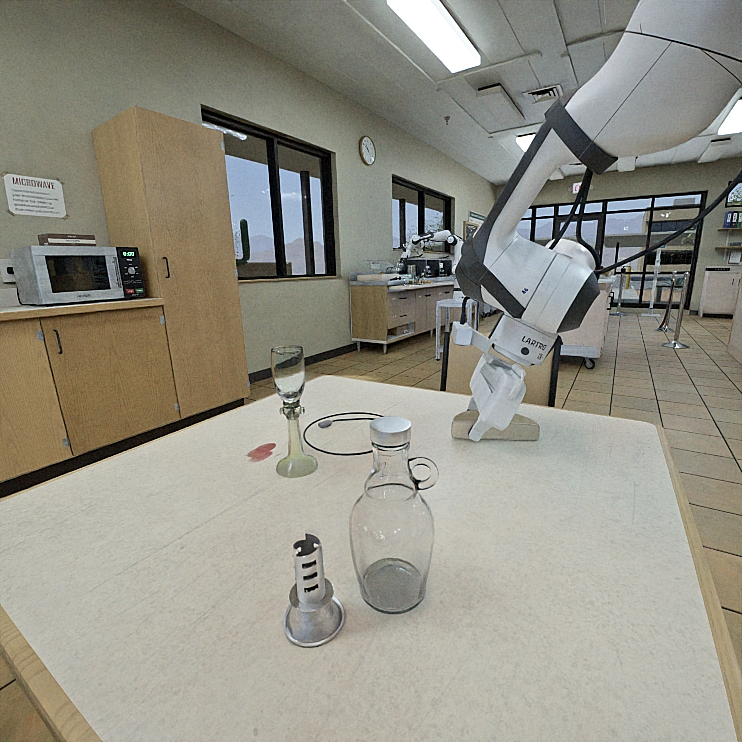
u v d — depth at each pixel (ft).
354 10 9.155
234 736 0.720
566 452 1.835
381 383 3.057
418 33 9.724
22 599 1.042
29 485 6.175
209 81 9.574
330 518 1.396
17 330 5.637
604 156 1.182
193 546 1.261
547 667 0.837
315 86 12.680
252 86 10.653
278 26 9.749
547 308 1.507
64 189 7.362
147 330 7.301
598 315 11.748
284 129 11.821
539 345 1.817
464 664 0.853
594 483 1.562
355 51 11.065
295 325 13.294
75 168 7.466
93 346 6.548
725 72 0.924
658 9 0.927
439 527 1.330
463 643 0.904
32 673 0.837
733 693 0.754
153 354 7.454
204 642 0.920
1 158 6.503
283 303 12.702
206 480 1.675
